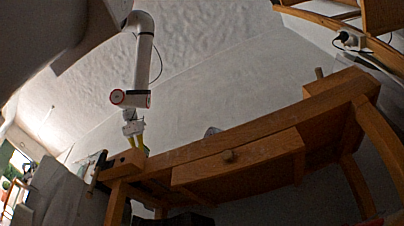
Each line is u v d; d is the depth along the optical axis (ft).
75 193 1.874
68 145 12.835
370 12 0.726
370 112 0.955
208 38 6.900
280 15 5.878
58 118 10.244
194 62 7.788
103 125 9.954
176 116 5.768
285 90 3.935
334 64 3.191
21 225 1.059
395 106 1.098
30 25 0.236
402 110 0.936
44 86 7.982
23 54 0.254
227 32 6.687
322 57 3.917
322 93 1.420
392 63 0.691
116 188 2.132
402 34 0.792
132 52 7.239
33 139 12.430
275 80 4.384
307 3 3.455
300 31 5.039
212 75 6.351
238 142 1.626
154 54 7.403
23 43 0.236
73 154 10.387
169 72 8.171
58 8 0.332
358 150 1.960
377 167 1.533
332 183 1.973
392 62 0.686
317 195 2.011
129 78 8.297
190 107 5.713
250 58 5.827
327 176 2.102
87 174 6.658
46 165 2.083
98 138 8.917
